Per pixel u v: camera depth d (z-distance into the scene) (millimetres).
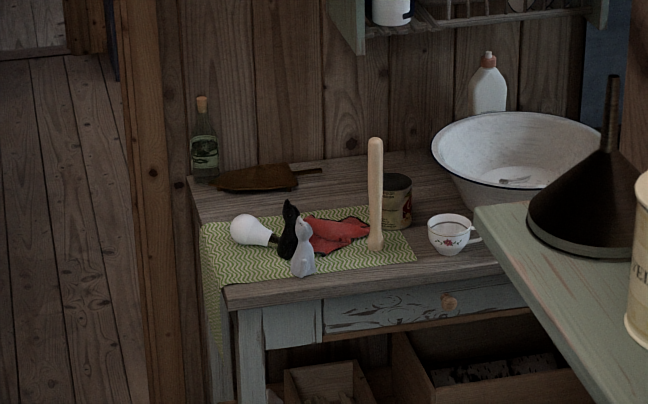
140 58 2941
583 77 3188
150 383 3349
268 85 3051
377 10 2799
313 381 3235
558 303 1059
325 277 2682
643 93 1276
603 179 1122
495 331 3300
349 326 2753
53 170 4948
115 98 5498
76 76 5704
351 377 3254
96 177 4893
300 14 2995
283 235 2727
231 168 3118
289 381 3172
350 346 3401
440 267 2706
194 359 3321
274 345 2736
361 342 3403
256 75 3035
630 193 1120
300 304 2707
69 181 4870
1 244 4485
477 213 1191
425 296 2761
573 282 1086
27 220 4624
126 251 4429
